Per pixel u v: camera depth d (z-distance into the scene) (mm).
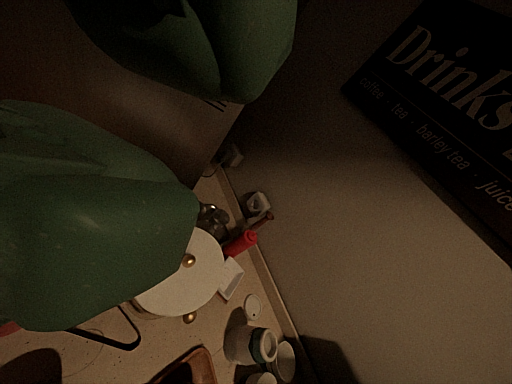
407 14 310
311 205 460
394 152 330
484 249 258
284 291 539
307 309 482
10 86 179
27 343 232
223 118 336
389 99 324
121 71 208
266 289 575
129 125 268
